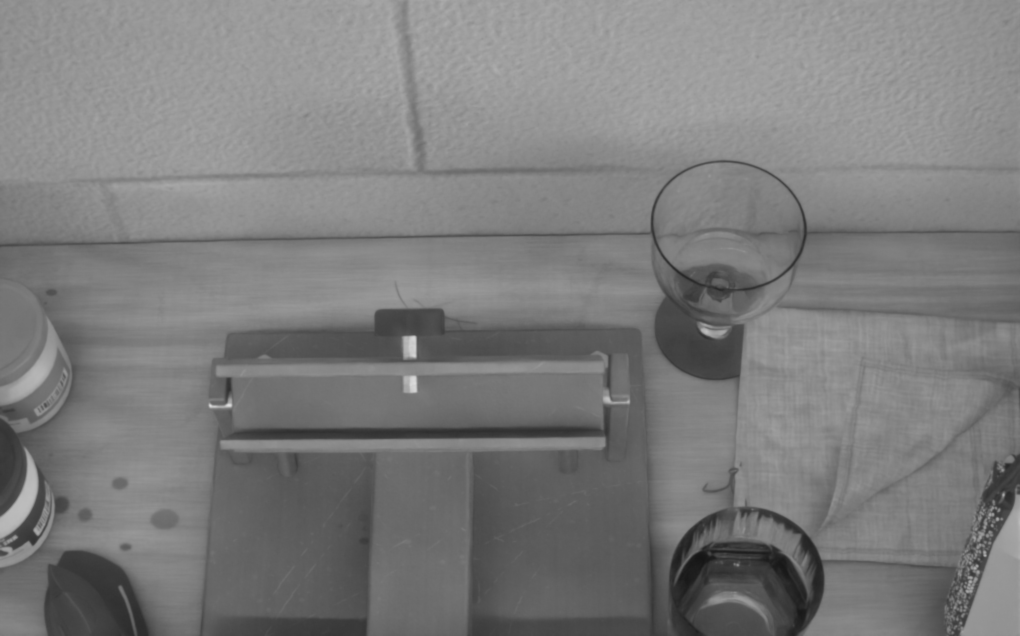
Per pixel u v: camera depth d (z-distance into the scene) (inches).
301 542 40.36
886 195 44.17
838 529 40.83
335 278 45.13
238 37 38.46
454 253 45.43
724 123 41.46
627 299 44.56
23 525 39.79
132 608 39.88
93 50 38.73
